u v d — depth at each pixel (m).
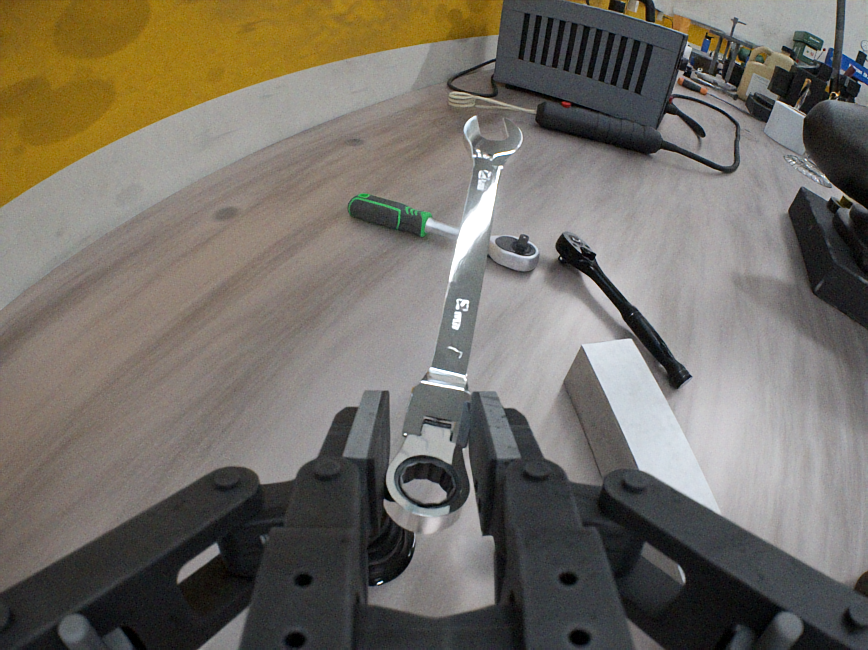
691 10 2.915
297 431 0.209
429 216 0.327
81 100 0.250
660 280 0.322
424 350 0.254
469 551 0.172
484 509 0.084
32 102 0.209
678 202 0.435
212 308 0.267
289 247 0.318
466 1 0.644
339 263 0.307
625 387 0.199
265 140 0.465
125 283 0.279
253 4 0.343
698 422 0.225
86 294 0.268
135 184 0.343
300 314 0.268
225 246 0.316
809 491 0.186
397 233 0.338
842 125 0.275
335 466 0.072
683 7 2.943
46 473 0.166
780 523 0.174
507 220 0.364
